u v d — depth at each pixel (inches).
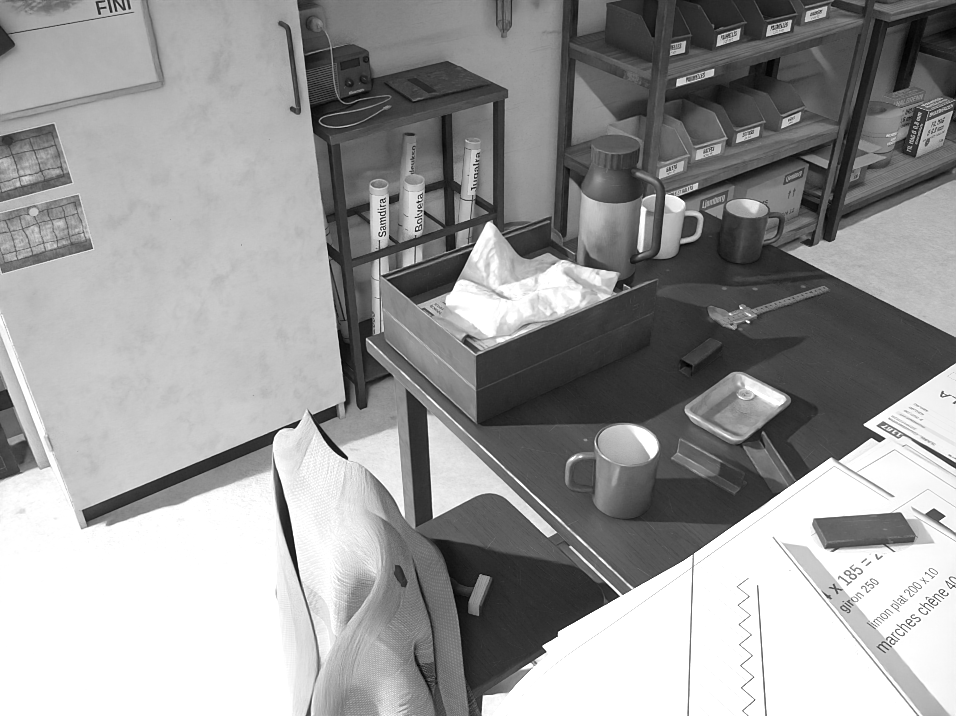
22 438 108.94
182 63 78.77
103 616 87.79
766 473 48.55
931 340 58.40
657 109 108.61
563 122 123.55
